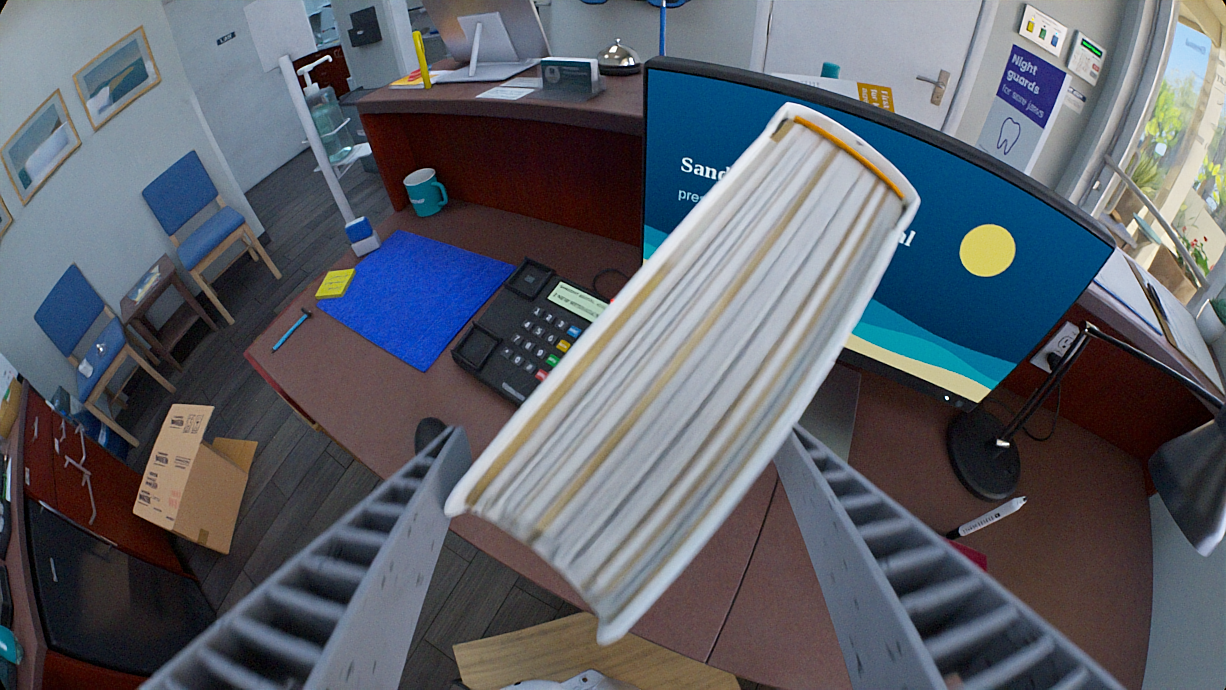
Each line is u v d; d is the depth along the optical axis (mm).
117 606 401
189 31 1552
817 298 93
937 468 489
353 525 67
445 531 85
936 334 380
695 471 85
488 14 574
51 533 291
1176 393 283
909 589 56
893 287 374
